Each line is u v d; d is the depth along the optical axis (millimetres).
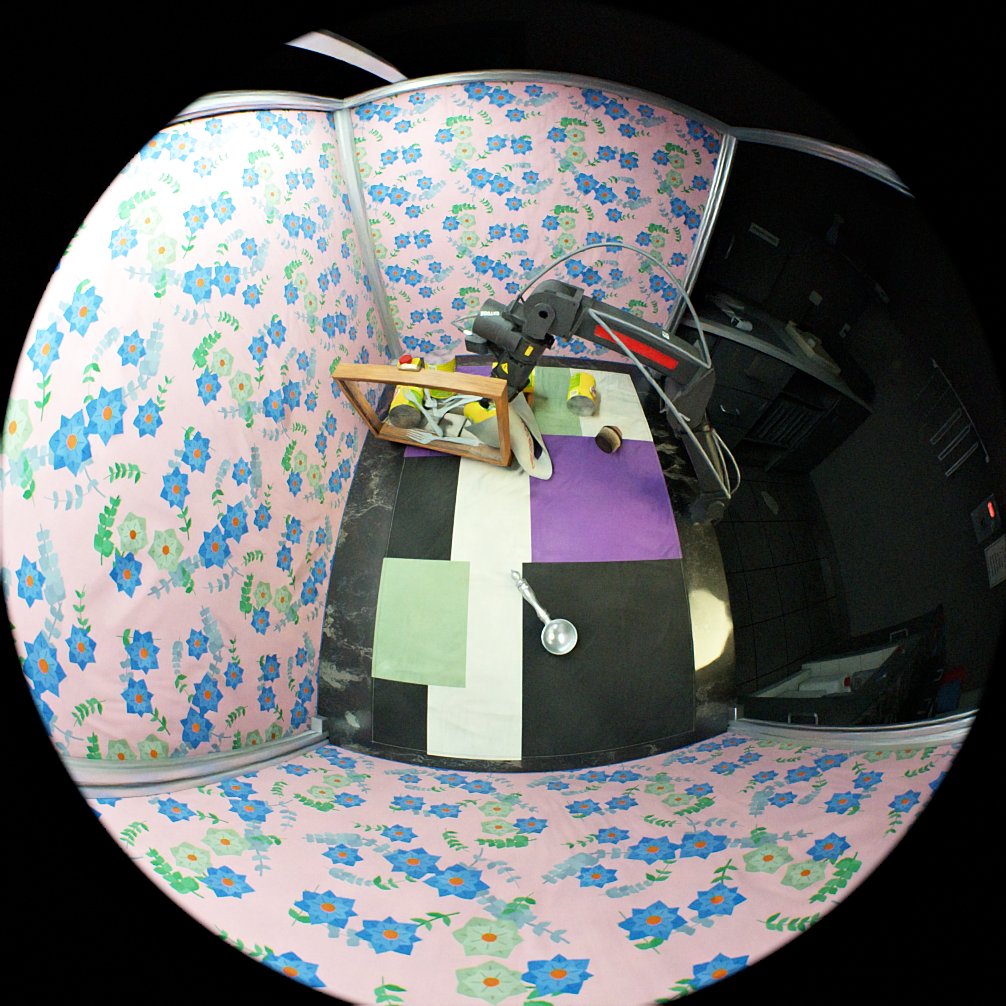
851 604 971
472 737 427
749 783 185
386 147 264
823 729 174
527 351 398
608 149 280
